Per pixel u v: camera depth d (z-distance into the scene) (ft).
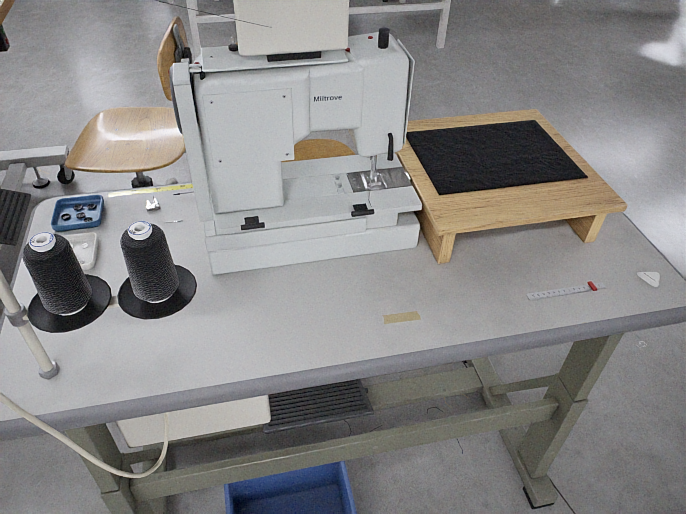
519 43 12.307
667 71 11.427
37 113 9.627
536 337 3.018
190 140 2.736
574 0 14.423
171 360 2.835
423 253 3.464
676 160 8.995
